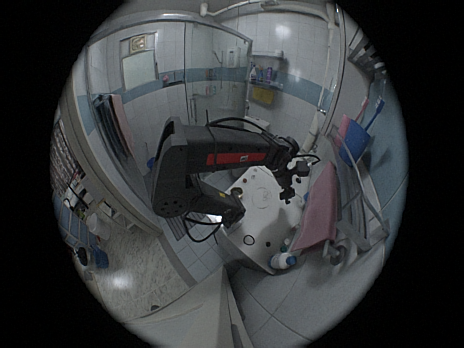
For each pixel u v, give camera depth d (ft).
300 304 0.193
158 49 2.384
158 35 1.835
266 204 1.608
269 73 3.085
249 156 0.566
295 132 3.874
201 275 2.389
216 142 0.395
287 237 1.200
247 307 0.558
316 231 0.519
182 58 3.582
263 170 2.157
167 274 2.127
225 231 1.258
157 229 2.936
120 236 2.383
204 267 2.619
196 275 2.361
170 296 1.510
